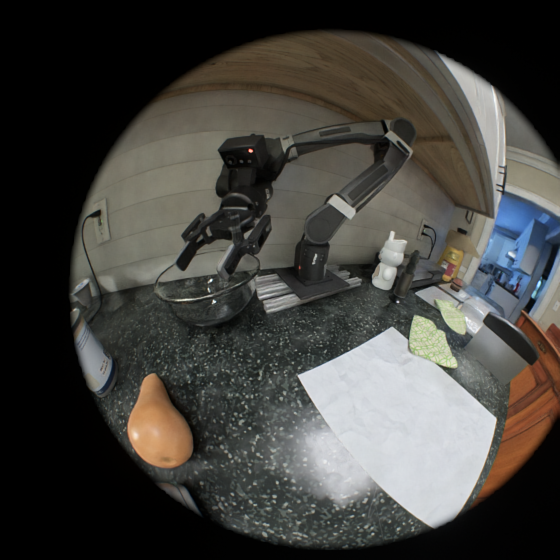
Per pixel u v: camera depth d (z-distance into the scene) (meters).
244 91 0.101
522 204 1.003
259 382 0.147
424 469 0.063
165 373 0.100
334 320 0.274
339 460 0.084
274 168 0.218
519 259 1.381
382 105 0.172
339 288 0.337
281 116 0.189
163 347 0.127
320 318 0.272
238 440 0.081
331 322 0.268
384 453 0.090
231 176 0.190
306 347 0.210
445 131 0.175
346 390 0.160
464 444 0.074
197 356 0.144
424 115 0.155
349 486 0.059
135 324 0.123
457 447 0.075
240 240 0.151
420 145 0.303
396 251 0.362
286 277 0.332
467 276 1.424
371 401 0.148
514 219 1.708
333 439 0.105
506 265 2.729
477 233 1.211
